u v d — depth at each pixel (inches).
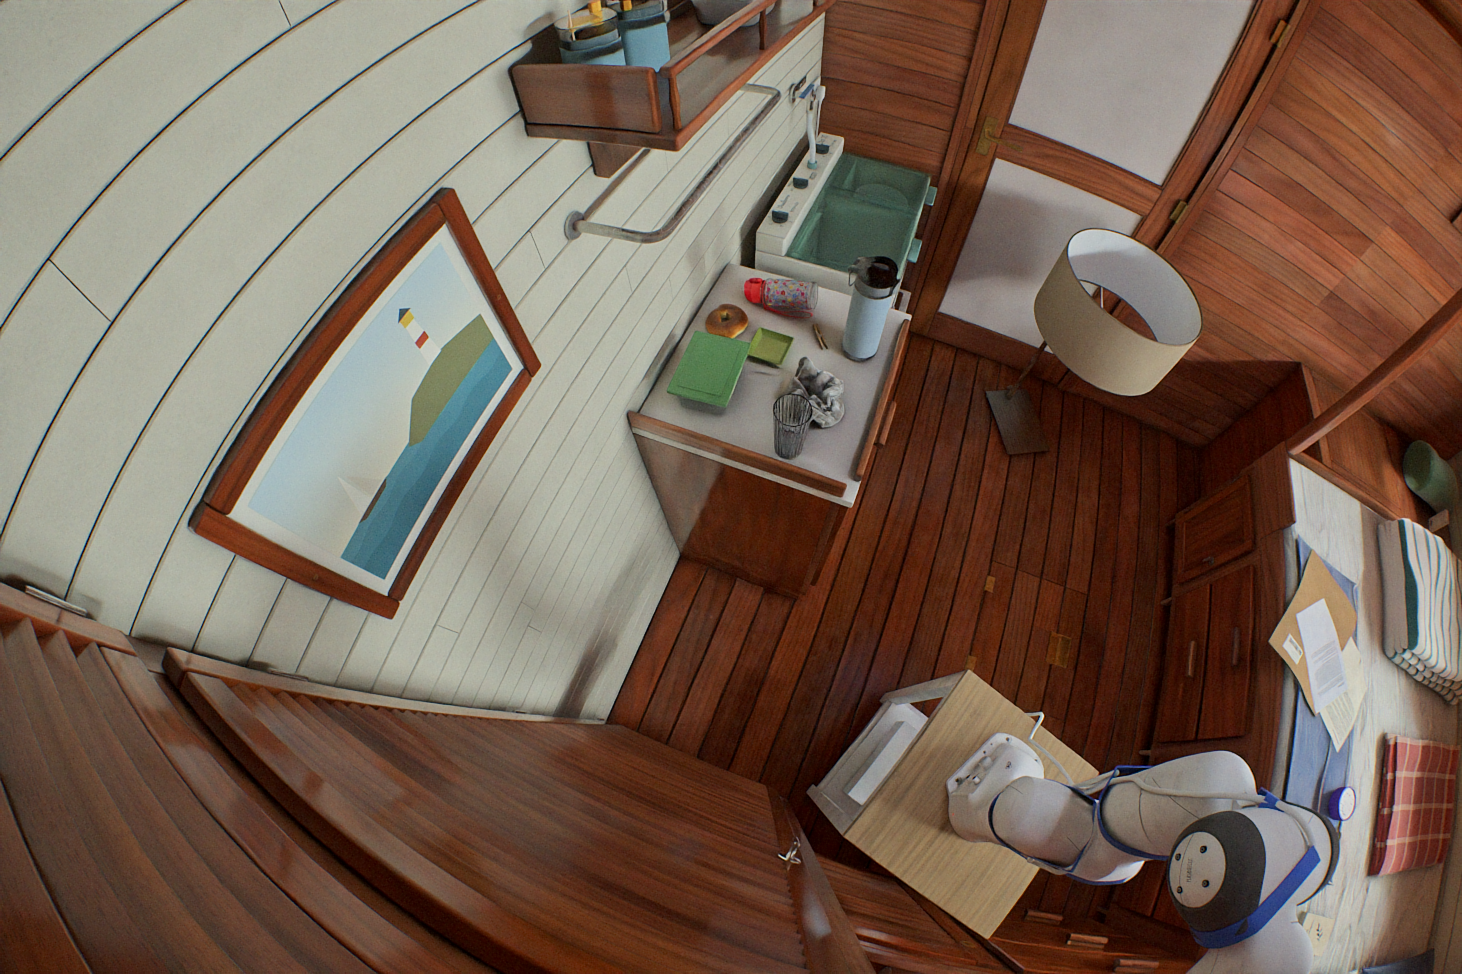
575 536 40.55
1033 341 80.74
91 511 7.91
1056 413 84.03
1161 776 17.05
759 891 17.77
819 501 42.27
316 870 6.47
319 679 18.61
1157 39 34.12
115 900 2.44
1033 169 55.63
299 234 12.31
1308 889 9.20
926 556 74.17
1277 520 47.44
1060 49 41.06
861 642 69.46
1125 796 18.45
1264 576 47.43
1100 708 64.13
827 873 46.31
